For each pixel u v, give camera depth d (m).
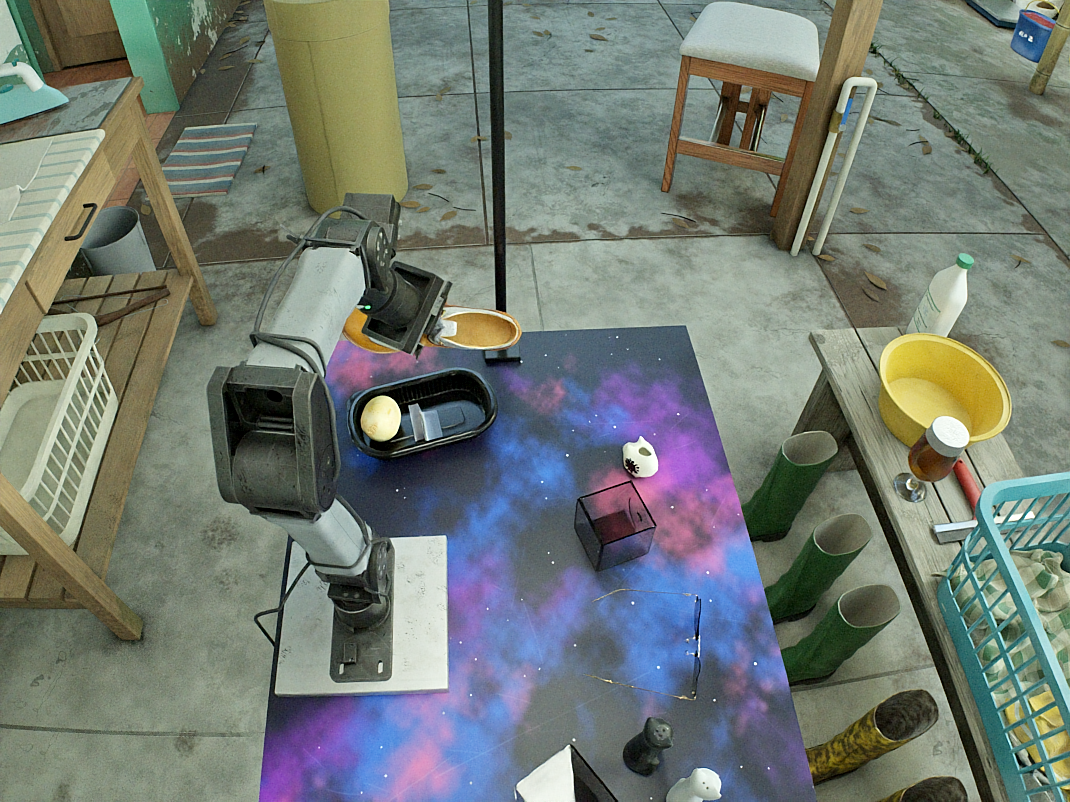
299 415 0.532
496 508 1.011
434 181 2.836
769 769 0.774
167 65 3.174
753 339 2.262
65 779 1.364
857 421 1.472
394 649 0.859
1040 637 0.882
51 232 1.298
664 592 0.907
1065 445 1.977
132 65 3.087
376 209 0.778
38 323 1.285
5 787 1.336
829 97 2.092
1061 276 2.520
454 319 1.012
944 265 2.535
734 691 0.838
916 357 1.517
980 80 3.684
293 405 0.530
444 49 3.687
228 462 0.552
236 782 1.394
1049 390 2.126
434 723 0.815
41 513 1.560
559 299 2.377
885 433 1.451
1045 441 1.989
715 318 2.323
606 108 3.247
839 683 1.542
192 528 1.802
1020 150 3.159
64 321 1.642
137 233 2.250
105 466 1.663
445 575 0.926
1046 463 1.934
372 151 2.488
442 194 2.775
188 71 3.447
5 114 1.533
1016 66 3.886
